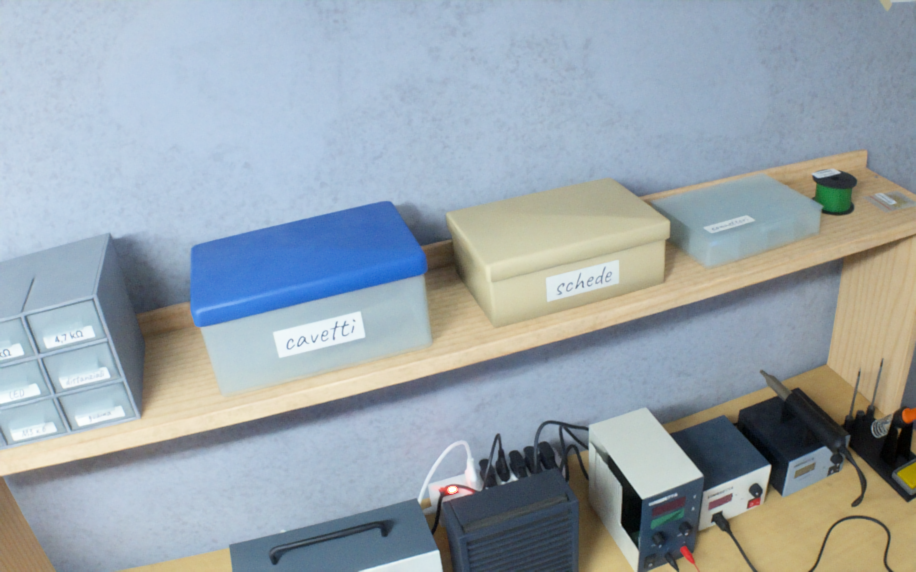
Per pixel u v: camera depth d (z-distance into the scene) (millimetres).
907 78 1144
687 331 1214
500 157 990
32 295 713
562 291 867
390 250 803
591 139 1017
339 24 858
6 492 933
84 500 1017
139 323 905
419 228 998
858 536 981
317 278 767
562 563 958
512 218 912
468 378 1122
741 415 1151
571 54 957
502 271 829
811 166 1118
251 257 823
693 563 969
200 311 740
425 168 966
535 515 893
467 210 944
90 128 816
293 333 784
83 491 1010
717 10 989
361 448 1119
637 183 1068
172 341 903
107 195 855
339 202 951
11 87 764
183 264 922
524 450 1146
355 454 1120
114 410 758
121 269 898
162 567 1072
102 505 1029
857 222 994
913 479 1025
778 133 1107
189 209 895
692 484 938
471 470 1108
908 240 1066
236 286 769
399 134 937
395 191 967
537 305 865
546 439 1219
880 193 1041
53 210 840
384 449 1132
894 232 972
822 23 1048
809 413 1058
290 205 933
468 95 942
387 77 902
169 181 873
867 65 1106
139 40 793
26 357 703
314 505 1140
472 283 911
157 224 890
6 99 767
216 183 893
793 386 1300
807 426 1056
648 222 870
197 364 855
